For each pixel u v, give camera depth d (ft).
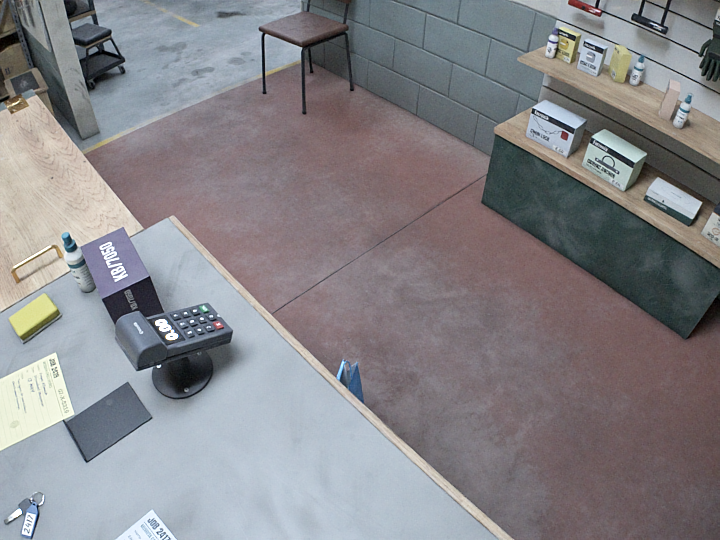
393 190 8.871
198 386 2.778
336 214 8.397
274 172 9.109
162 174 9.014
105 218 3.705
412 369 6.484
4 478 2.307
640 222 6.613
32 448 2.445
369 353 6.624
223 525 2.285
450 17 8.652
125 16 14.818
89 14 11.580
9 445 2.435
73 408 2.636
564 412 6.109
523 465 5.638
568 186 7.240
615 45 6.461
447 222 8.370
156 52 12.711
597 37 6.843
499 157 7.938
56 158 4.243
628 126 7.221
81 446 2.479
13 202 3.820
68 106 9.502
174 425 2.624
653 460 5.650
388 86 10.738
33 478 2.332
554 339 6.863
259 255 7.717
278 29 9.812
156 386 2.761
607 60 6.921
